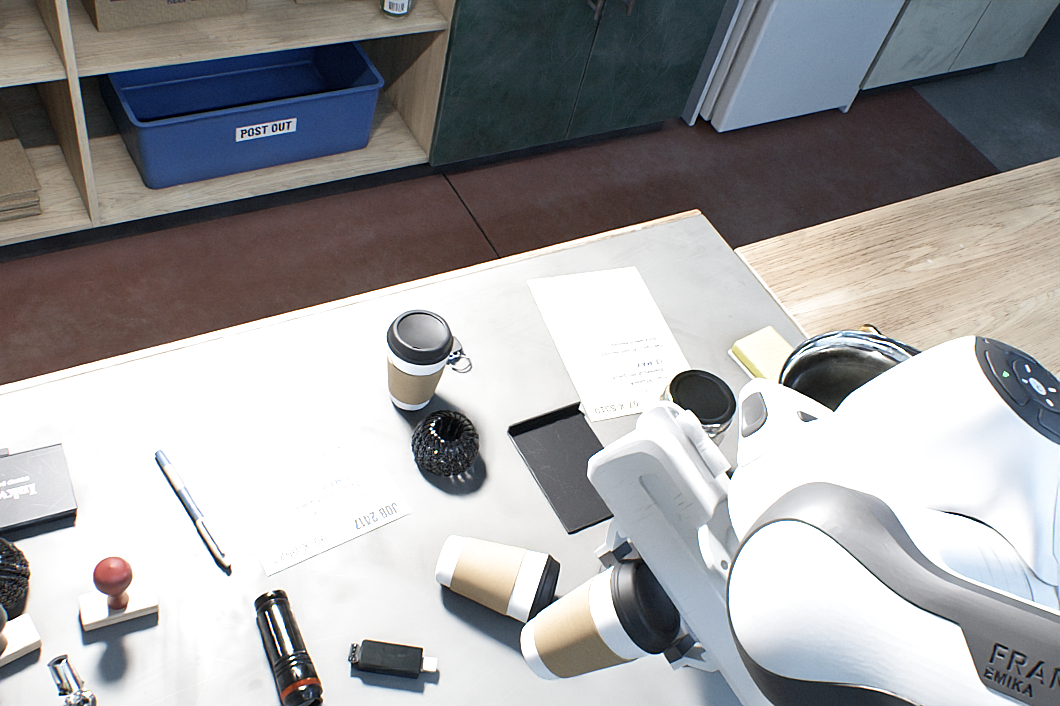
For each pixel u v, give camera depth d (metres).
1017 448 0.467
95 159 2.314
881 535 0.413
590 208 2.748
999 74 3.689
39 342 2.112
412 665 0.891
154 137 2.174
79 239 2.269
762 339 1.225
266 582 0.926
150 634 0.874
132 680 0.848
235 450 1.001
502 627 0.949
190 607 0.896
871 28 2.997
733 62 2.898
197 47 2.041
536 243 2.618
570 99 2.641
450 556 0.930
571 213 2.719
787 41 2.841
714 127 3.024
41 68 1.905
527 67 2.474
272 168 2.421
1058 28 4.019
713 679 0.963
